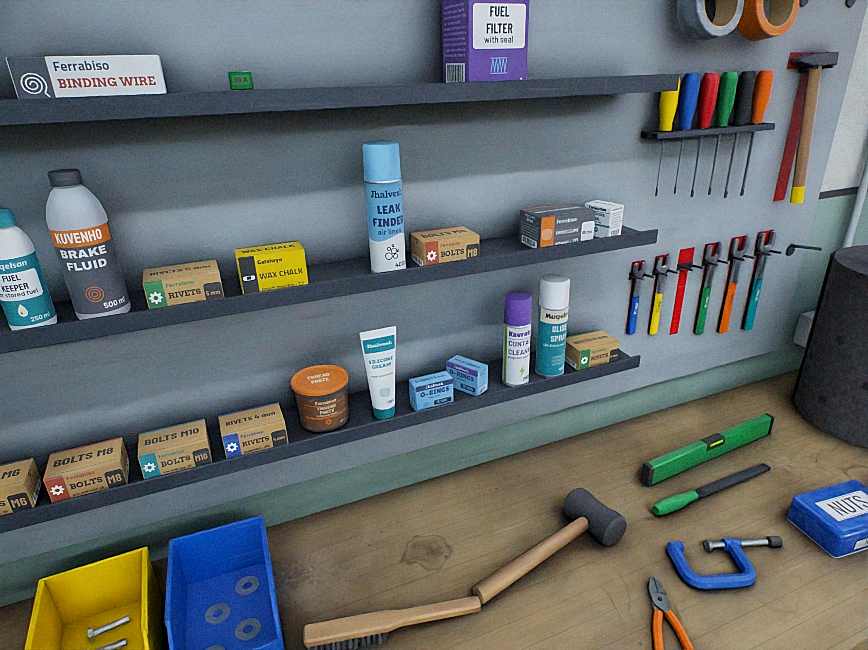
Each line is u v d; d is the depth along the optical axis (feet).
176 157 2.676
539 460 4.306
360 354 3.461
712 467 4.190
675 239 4.124
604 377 4.376
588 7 3.196
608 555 3.471
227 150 2.750
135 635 3.028
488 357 3.858
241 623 3.068
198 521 3.535
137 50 2.464
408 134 3.067
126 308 2.541
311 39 2.712
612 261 3.968
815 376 4.581
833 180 4.664
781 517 3.724
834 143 4.503
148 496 3.268
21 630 3.092
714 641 2.947
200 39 2.538
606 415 4.653
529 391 3.527
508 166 3.375
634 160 3.717
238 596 3.237
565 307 3.475
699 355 4.723
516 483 4.078
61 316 2.545
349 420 3.270
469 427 4.028
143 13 2.424
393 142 2.753
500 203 3.447
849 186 4.771
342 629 2.909
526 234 3.329
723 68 3.719
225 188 2.811
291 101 2.377
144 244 2.763
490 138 3.262
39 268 2.367
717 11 3.462
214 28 2.543
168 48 2.505
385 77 2.910
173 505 3.351
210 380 3.152
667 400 4.888
